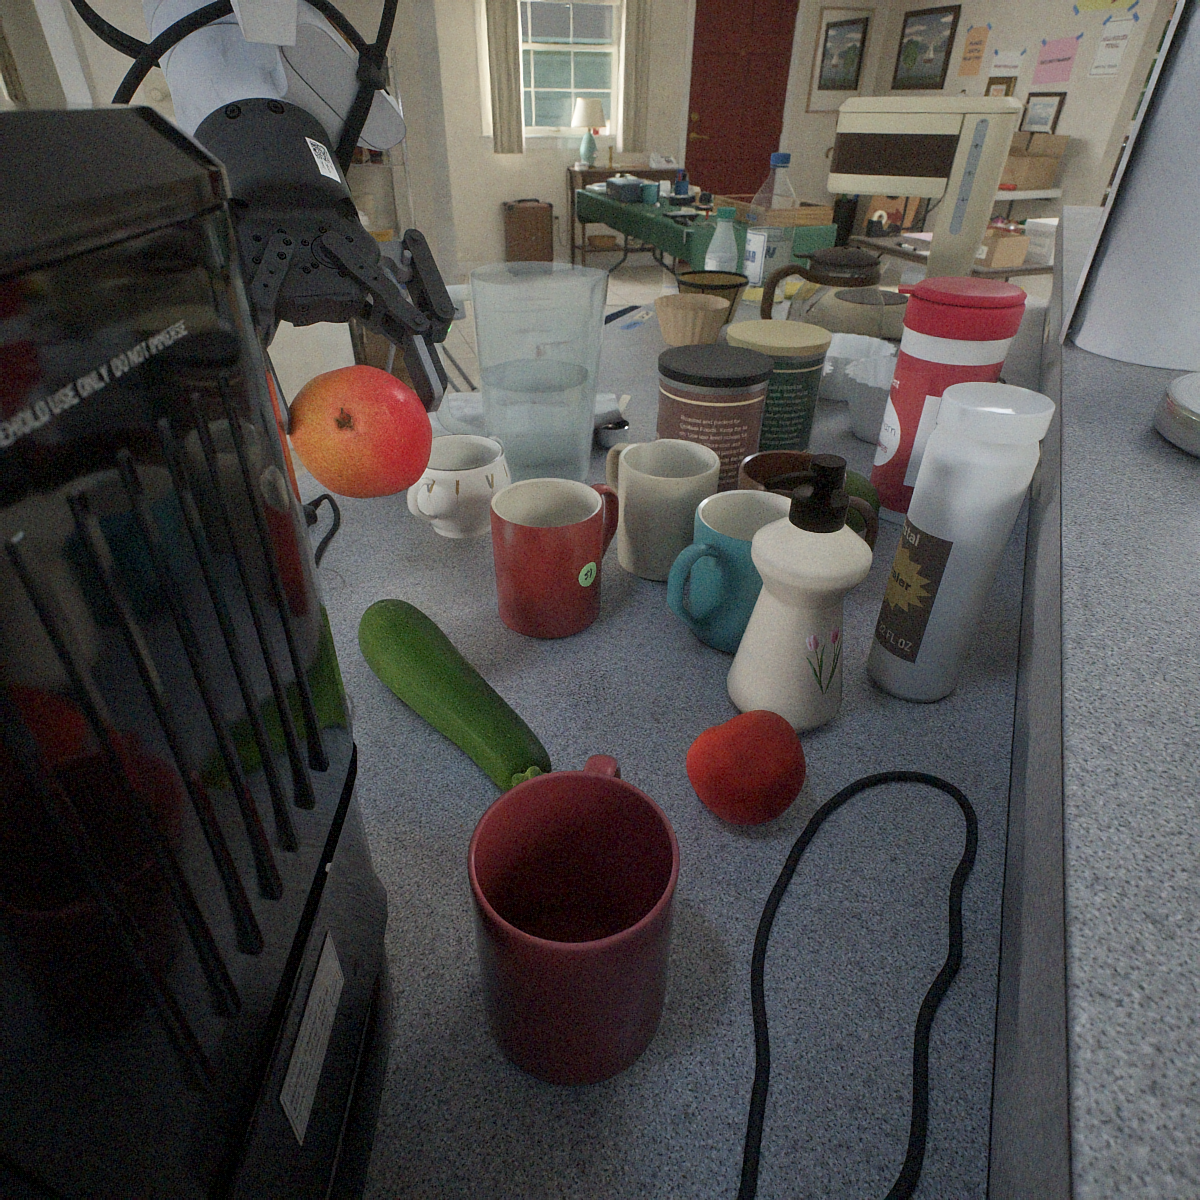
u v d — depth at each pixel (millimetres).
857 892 384
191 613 154
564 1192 279
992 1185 279
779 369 754
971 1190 282
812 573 408
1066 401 516
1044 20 4978
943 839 412
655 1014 311
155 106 2474
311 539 681
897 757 463
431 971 347
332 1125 252
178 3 401
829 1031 328
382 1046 300
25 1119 110
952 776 451
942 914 375
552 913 369
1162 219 547
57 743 114
